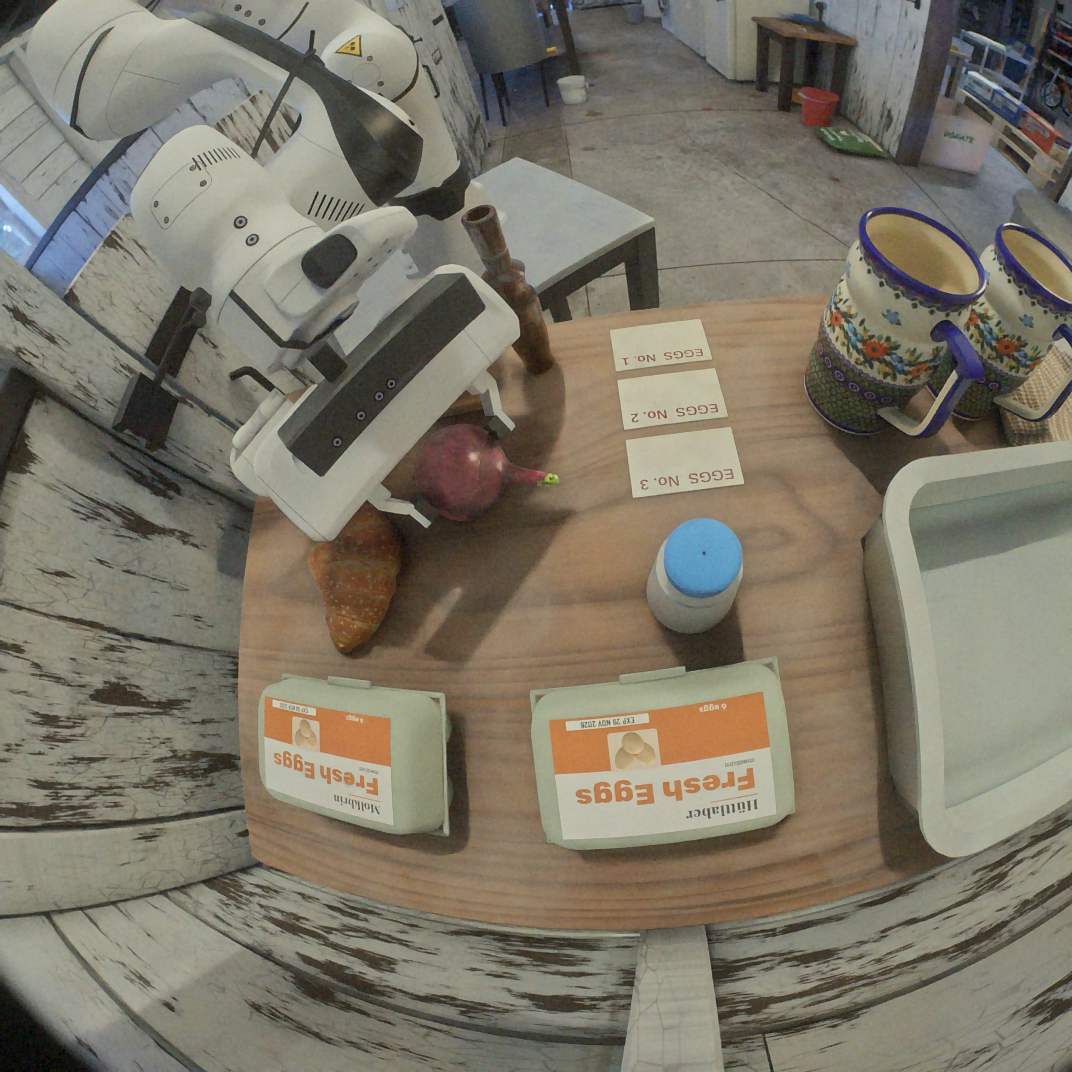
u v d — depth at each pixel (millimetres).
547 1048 161
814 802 240
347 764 234
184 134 130
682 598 229
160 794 309
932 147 1559
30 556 222
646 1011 141
